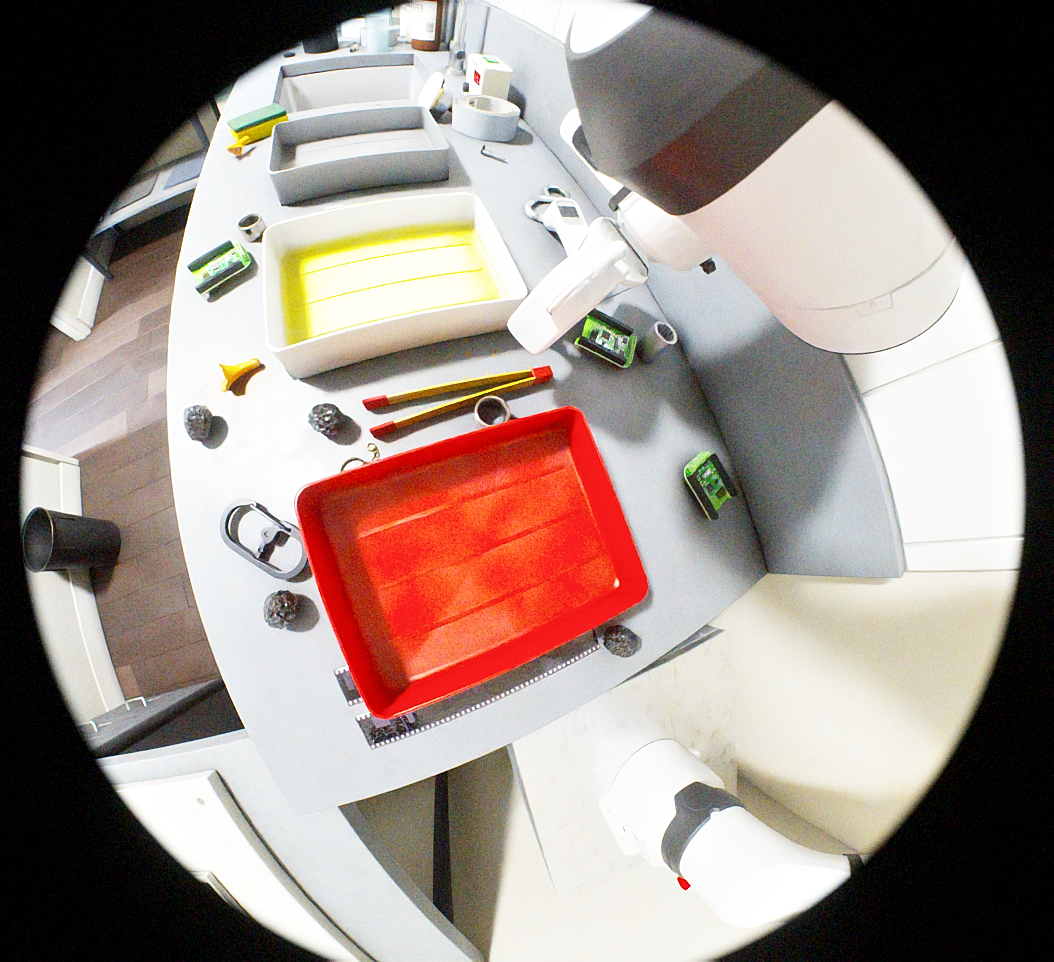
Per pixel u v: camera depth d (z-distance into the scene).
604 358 0.304
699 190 0.052
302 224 0.214
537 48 0.265
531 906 0.341
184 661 0.761
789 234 0.053
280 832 0.219
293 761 0.179
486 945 0.271
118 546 0.731
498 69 0.291
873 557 0.202
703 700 0.391
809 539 0.266
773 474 0.291
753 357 0.268
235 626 0.188
